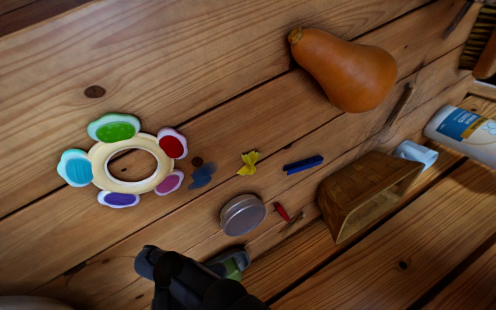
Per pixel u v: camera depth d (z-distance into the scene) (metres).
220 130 0.203
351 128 0.317
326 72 0.177
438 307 0.331
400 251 0.400
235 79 0.178
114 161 0.172
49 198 0.163
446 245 0.386
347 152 0.360
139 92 0.148
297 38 0.163
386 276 0.379
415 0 0.219
